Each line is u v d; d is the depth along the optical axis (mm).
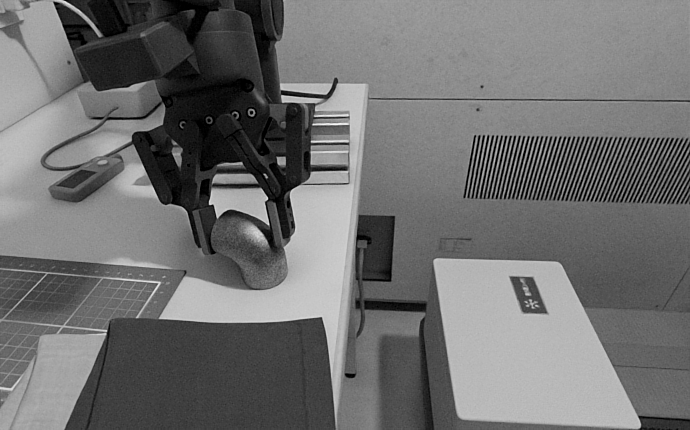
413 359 1194
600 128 907
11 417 231
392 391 1118
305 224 406
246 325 289
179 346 260
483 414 649
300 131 297
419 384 1132
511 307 816
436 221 1090
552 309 809
